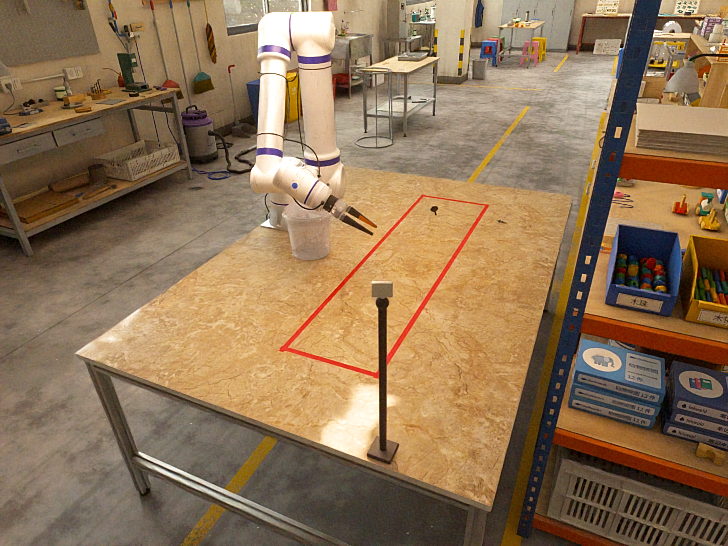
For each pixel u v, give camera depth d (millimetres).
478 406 1335
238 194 4571
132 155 4796
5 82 3821
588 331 1269
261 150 1851
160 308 1768
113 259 3560
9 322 2928
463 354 1517
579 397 1511
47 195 3999
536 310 1704
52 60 4150
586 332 1273
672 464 1365
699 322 1216
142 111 5058
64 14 4144
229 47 6008
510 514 1820
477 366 1470
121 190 4224
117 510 1872
